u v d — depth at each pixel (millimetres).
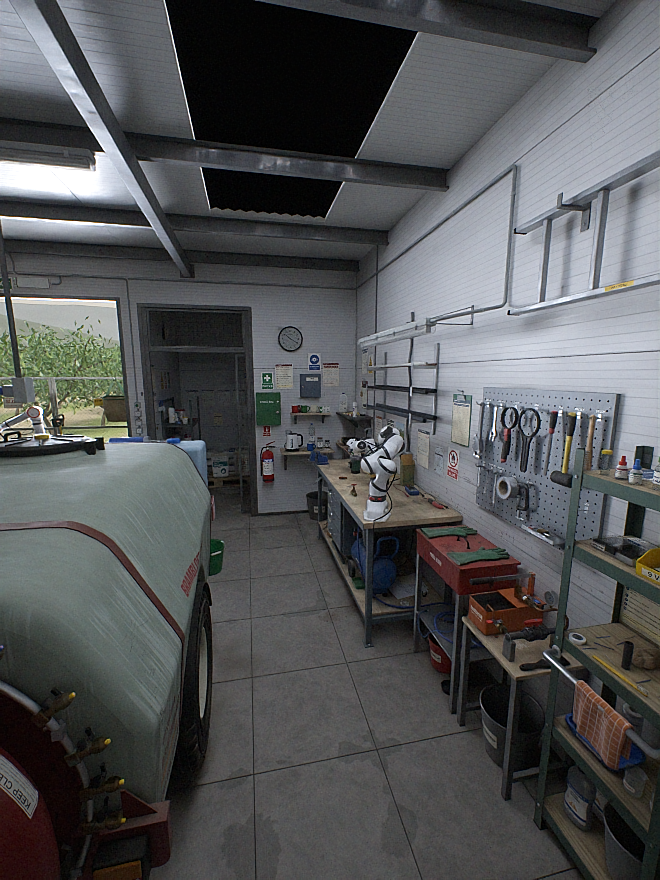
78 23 1530
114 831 976
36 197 3029
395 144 2335
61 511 1301
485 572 2000
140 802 1002
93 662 963
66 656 932
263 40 1655
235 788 1740
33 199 3064
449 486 2777
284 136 2322
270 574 3610
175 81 1833
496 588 2032
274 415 4791
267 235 3518
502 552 2104
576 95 1623
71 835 971
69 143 2206
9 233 3798
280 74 1847
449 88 1878
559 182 1726
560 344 1753
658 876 1125
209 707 2013
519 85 1859
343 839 1549
